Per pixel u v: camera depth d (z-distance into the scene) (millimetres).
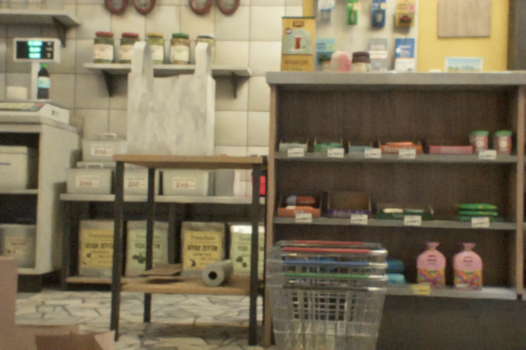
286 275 2079
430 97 2726
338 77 2568
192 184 4051
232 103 4504
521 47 4189
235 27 4518
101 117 4567
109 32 4433
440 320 2559
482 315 2549
